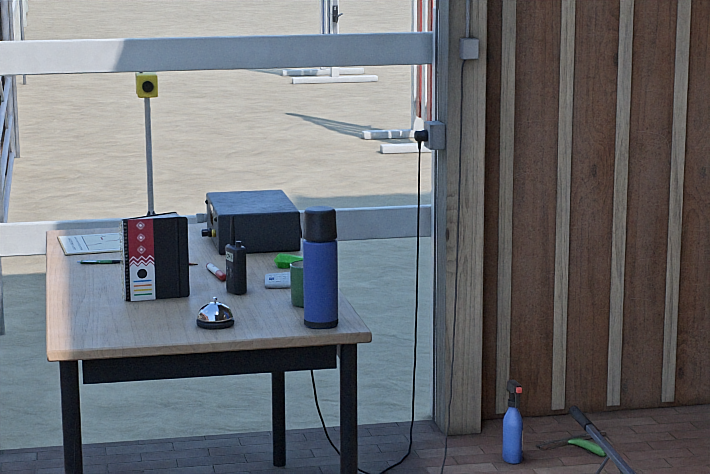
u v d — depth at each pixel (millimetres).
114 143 10488
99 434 4900
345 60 4757
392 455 4708
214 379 5443
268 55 4708
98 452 4743
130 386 5371
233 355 3368
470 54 4581
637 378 5089
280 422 4592
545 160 4866
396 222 4900
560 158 4867
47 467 4622
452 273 4760
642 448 4757
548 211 4905
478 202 4727
